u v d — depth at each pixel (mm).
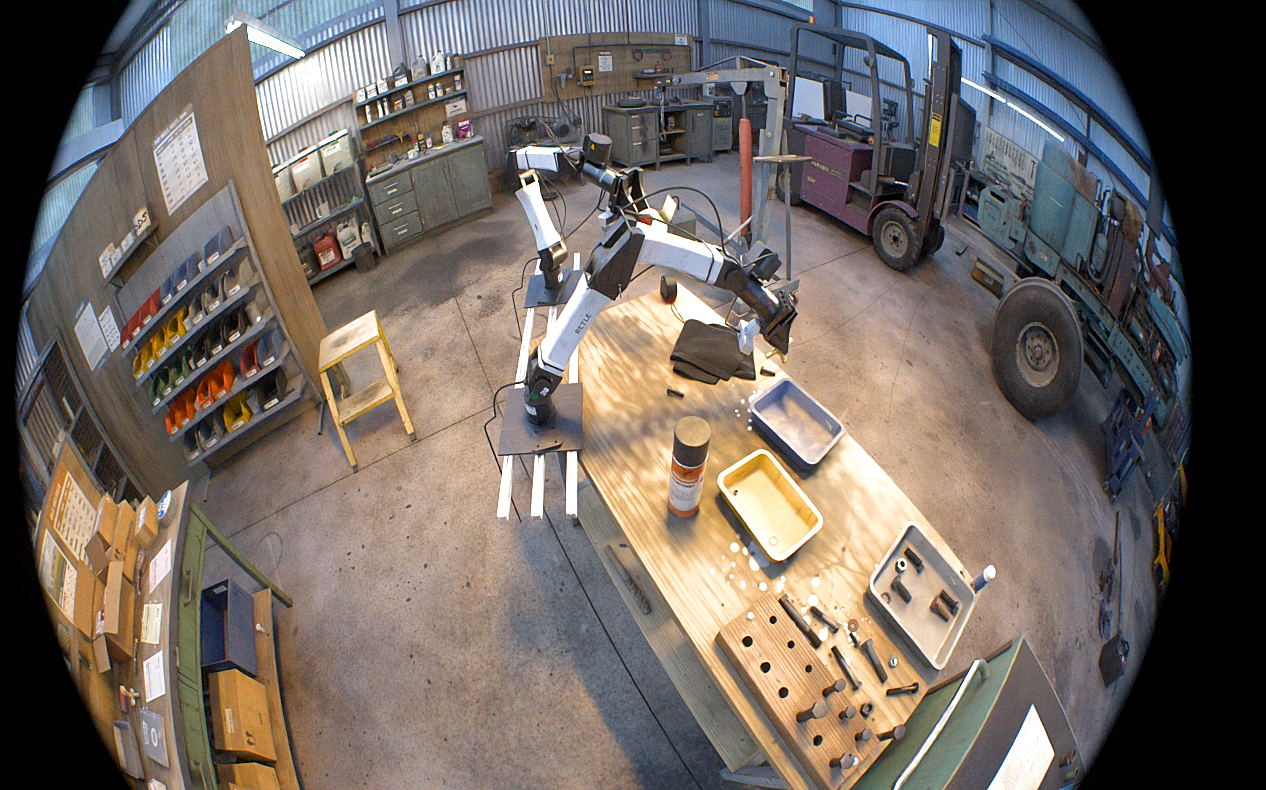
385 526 1771
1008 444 1656
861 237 3668
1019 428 1713
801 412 935
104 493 536
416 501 1873
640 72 4691
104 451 1071
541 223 1201
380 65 3246
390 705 1169
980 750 228
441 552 1679
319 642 1313
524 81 4304
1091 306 1135
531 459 2019
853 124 3291
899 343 2421
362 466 2039
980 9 2078
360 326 2185
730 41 4971
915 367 2239
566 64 4290
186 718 351
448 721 1155
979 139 3894
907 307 2735
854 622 575
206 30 1287
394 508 1845
